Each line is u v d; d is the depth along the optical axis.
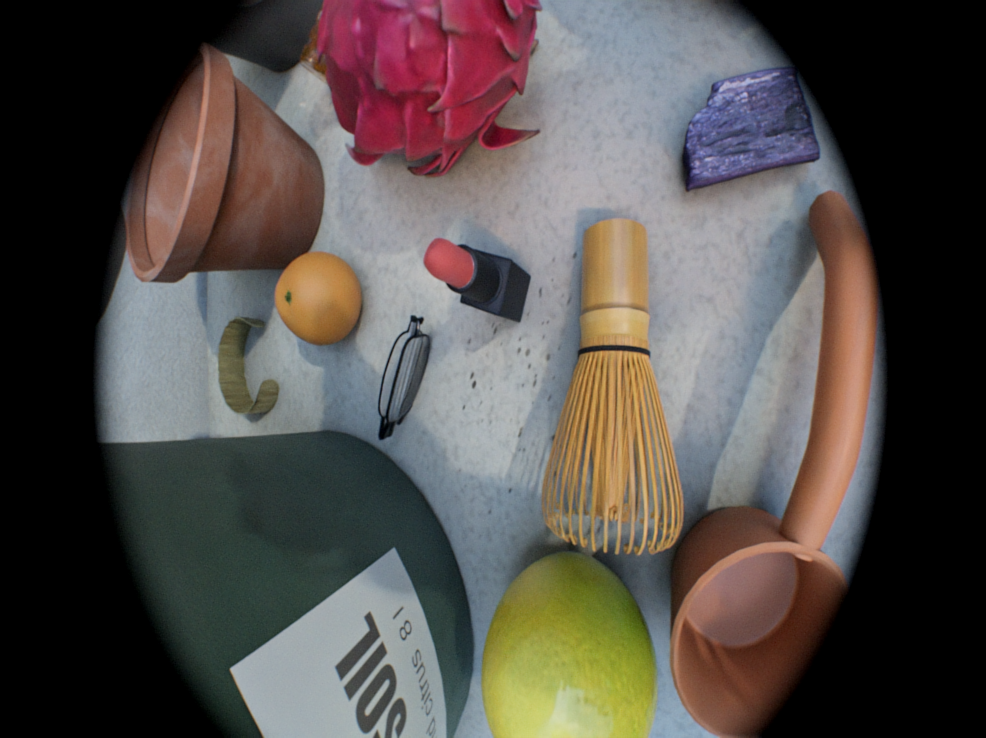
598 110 0.172
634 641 0.121
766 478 0.151
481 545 0.208
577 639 0.117
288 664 0.100
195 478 0.123
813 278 0.140
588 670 0.111
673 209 0.162
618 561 0.179
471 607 0.213
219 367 0.265
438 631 0.173
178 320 0.296
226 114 0.155
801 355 0.143
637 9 0.161
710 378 0.159
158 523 0.096
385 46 0.118
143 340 0.266
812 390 0.142
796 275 0.143
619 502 0.122
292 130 0.221
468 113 0.140
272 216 0.205
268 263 0.233
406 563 0.172
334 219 0.241
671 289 0.164
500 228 0.195
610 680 0.110
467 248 0.136
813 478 0.102
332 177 0.241
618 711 0.106
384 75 0.125
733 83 0.131
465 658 0.196
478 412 0.205
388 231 0.224
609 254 0.145
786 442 0.147
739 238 0.151
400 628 0.148
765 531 0.119
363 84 0.131
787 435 0.147
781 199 0.143
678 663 0.123
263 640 0.098
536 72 0.183
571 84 0.177
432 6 0.111
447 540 0.217
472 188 0.201
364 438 0.239
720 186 0.153
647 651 0.123
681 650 0.136
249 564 0.110
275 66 0.248
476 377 0.205
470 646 0.205
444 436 0.215
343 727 0.105
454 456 0.213
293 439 0.196
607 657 0.114
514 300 0.174
